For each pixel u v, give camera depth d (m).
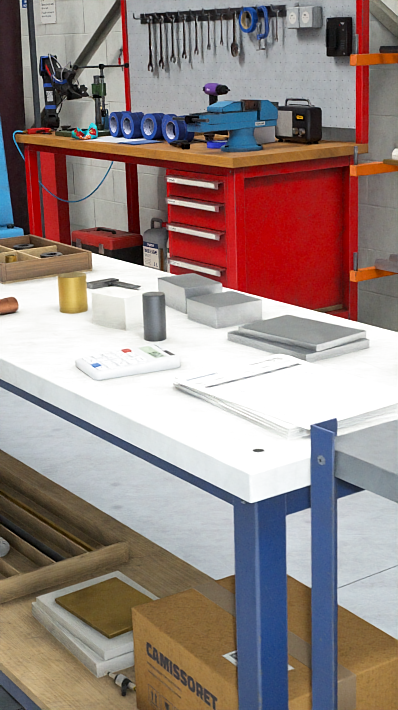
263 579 1.466
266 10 5.212
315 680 1.342
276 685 1.517
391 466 1.191
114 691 2.142
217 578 3.017
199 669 1.859
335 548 1.324
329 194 4.952
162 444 1.535
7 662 2.255
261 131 5.047
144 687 2.043
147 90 6.190
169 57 5.967
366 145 4.908
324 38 4.981
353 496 3.518
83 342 1.998
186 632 1.942
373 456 1.220
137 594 2.383
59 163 6.311
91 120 7.149
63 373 1.816
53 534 2.755
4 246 2.818
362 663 1.828
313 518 1.291
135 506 3.499
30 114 7.806
